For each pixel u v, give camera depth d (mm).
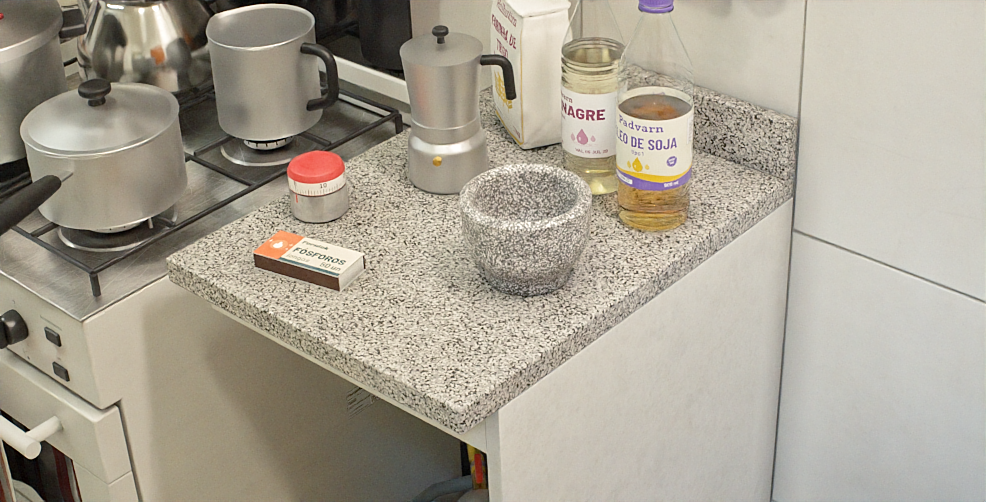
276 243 1632
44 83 1878
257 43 1976
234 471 1928
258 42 1976
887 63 1613
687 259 1634
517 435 1499
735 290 1739
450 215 1707
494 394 1446
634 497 1721
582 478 1620
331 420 2039
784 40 1691
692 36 1774
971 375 1709
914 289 1714
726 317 1744
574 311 1541
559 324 1523
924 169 1638
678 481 1790
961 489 1787
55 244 1795
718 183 1745
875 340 1782
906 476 1836
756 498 1974
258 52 1847
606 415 1614
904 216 1681
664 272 1607
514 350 1490
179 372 1800
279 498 2011
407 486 2216
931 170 1632
